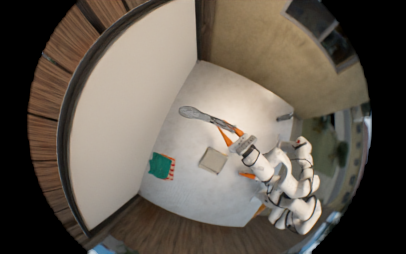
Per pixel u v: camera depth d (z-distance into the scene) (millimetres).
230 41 904
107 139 255
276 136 716
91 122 172
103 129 228
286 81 977
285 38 475
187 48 535
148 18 171
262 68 1058
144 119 471
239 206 626
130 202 474
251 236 609
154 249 270
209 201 644
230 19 605
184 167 691
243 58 1077
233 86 782
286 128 725
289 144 567
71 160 97
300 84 829
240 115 745
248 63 1116
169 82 560
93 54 92
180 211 626
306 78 676
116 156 323
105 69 160
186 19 329
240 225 579
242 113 748
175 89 692
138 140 479
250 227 830
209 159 680
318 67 413
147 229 487
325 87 491
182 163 696
